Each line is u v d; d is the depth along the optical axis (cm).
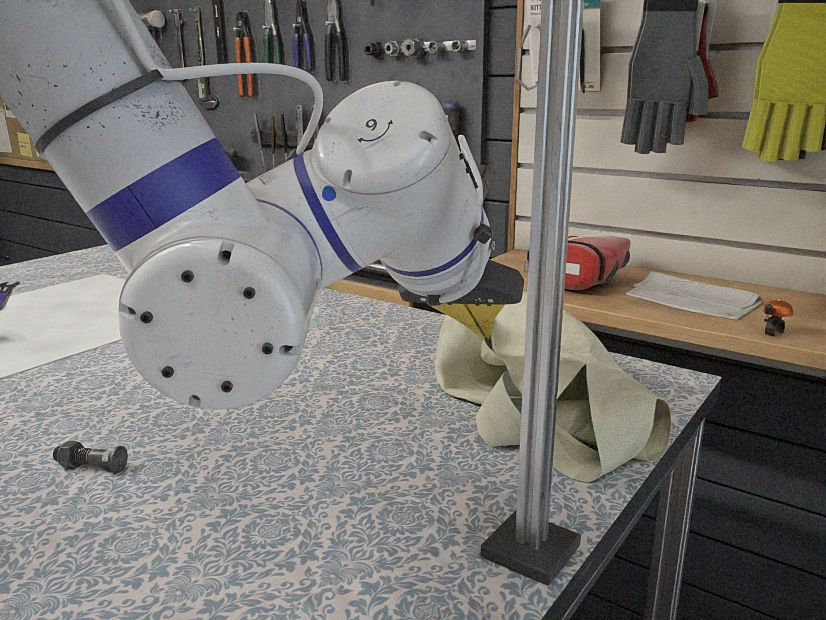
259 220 40.7
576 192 126.1
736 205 111.0
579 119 122.1
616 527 60.7
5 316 111.4
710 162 111.5
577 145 123.6
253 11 159.9
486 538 57.7
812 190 104.5
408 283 59.5
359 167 47.9
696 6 96.4
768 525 123.8
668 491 91.5
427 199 49.8
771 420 118.6
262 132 166.4
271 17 154.8
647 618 98.7
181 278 35.5
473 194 55.2
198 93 176.1
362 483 65.6
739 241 112.2
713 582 132.9
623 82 116.1
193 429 75.8
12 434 75.0
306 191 49.9
